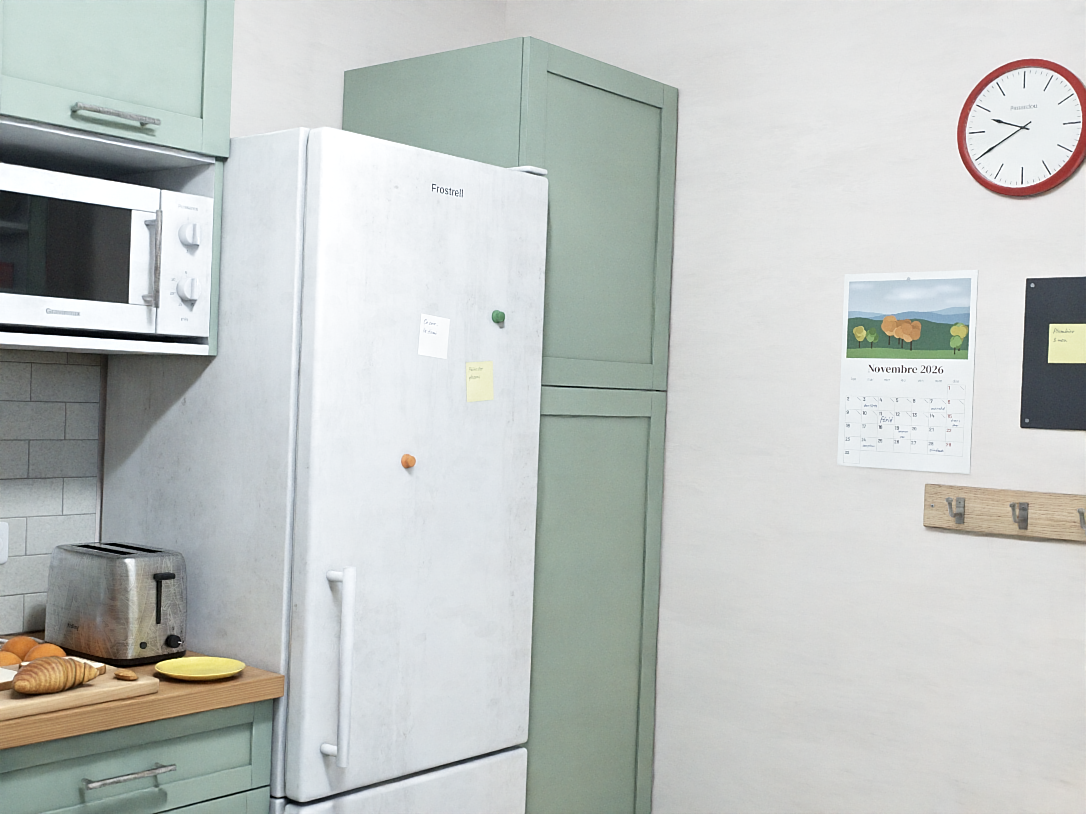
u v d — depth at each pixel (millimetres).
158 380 2560
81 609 2344
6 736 1908
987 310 2713
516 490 2666
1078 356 2586
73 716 1988
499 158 2818
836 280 2934
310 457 2268
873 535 2867
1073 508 2577
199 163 2433
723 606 3108
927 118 2803
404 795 2455
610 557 3060
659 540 3195
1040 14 2653
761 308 3056
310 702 2275
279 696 2287
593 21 3387
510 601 2664
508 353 2633
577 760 2992
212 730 2228
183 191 2483
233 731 2261
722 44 3135
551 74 2840
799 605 2980
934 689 2773
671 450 3210
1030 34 2666
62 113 2167
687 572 3175
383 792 2415
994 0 2714
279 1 3003
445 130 2923
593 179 2963
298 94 3054
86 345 2237
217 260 2433
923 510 2795
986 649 2703
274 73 3000
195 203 2385
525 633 2703
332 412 2290
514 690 2683
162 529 2544
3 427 2532
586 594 2996
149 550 2435
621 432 3076
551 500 2890
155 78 2306
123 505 2631
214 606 2434
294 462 2311
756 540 3054
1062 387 2606
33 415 2578
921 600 2795
